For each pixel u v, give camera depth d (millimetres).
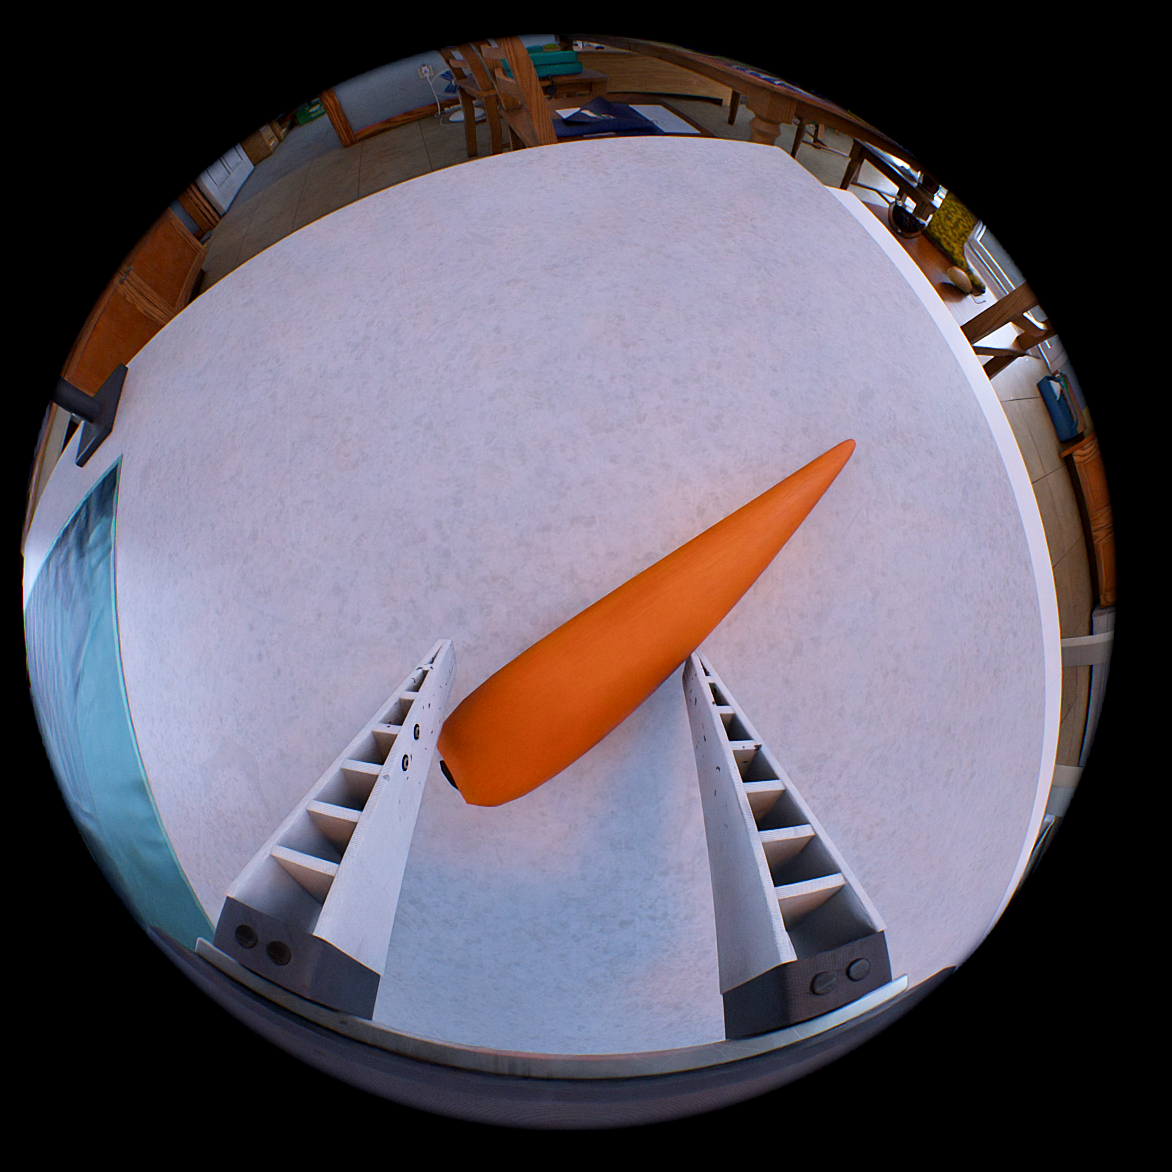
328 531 146
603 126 540
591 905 127
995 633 128
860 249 153
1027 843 109
